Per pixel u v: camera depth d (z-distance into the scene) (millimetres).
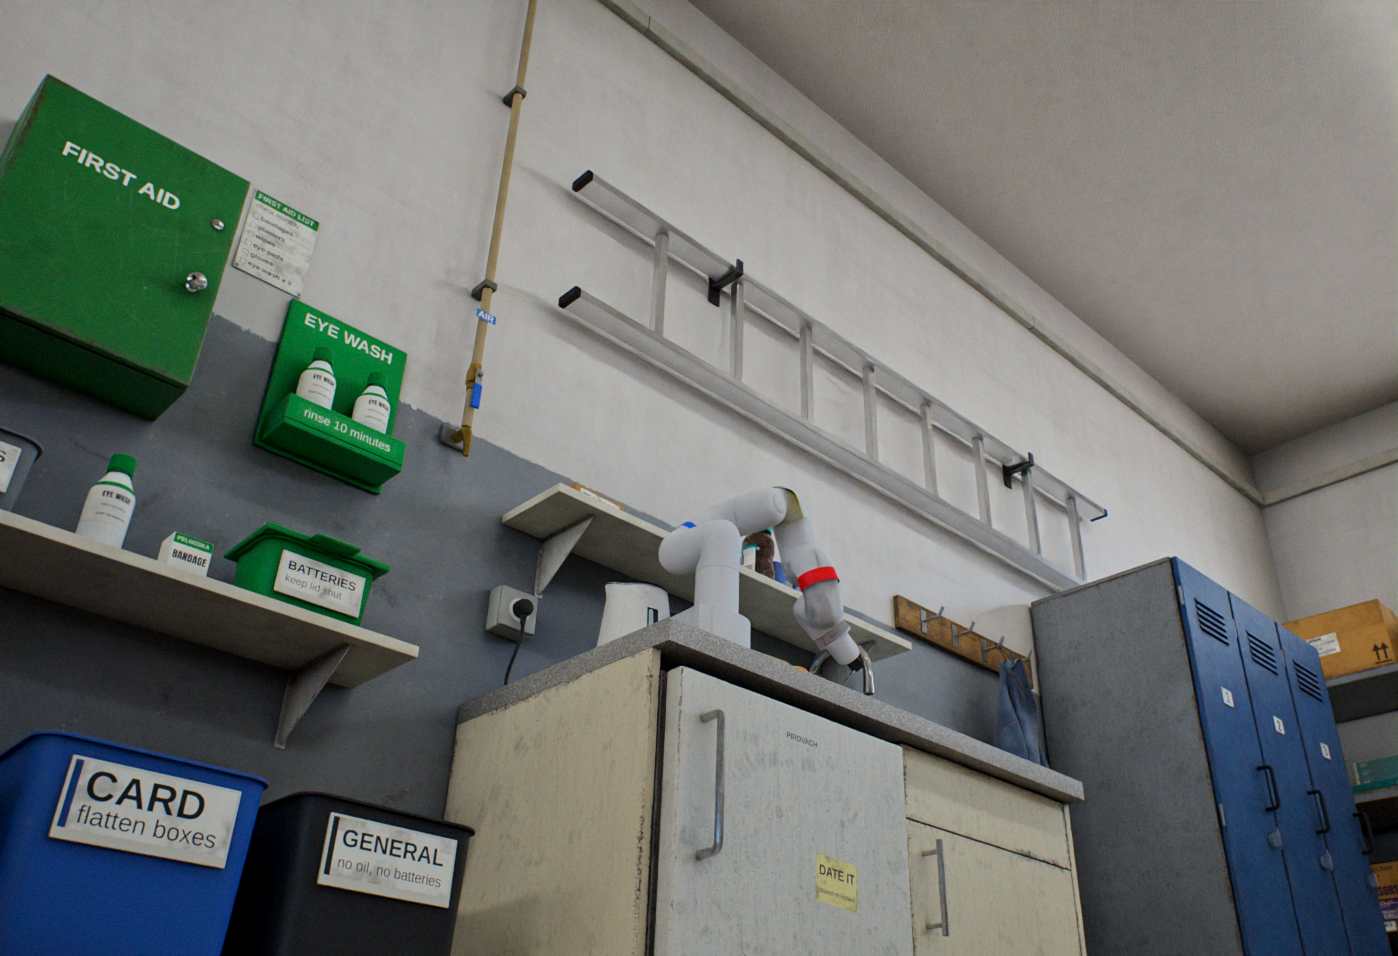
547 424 2740
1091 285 4989
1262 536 5803
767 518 2394
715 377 3109
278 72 2559
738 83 3882
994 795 2451
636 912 1725
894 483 3548
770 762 1961
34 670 1810
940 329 4246
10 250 1859
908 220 4310
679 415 3077
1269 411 5745
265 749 2013
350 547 1997
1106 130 4267
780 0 3836
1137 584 3704
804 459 3390
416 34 2902
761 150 3832
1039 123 4247
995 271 4748
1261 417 5790
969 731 3477
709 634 1976
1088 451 4750
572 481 2730
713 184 3569
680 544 2264
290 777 2026
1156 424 5313
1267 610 5494
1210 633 3626
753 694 1991
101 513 1833
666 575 2735
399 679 2238
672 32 3714
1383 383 5529
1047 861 2499
